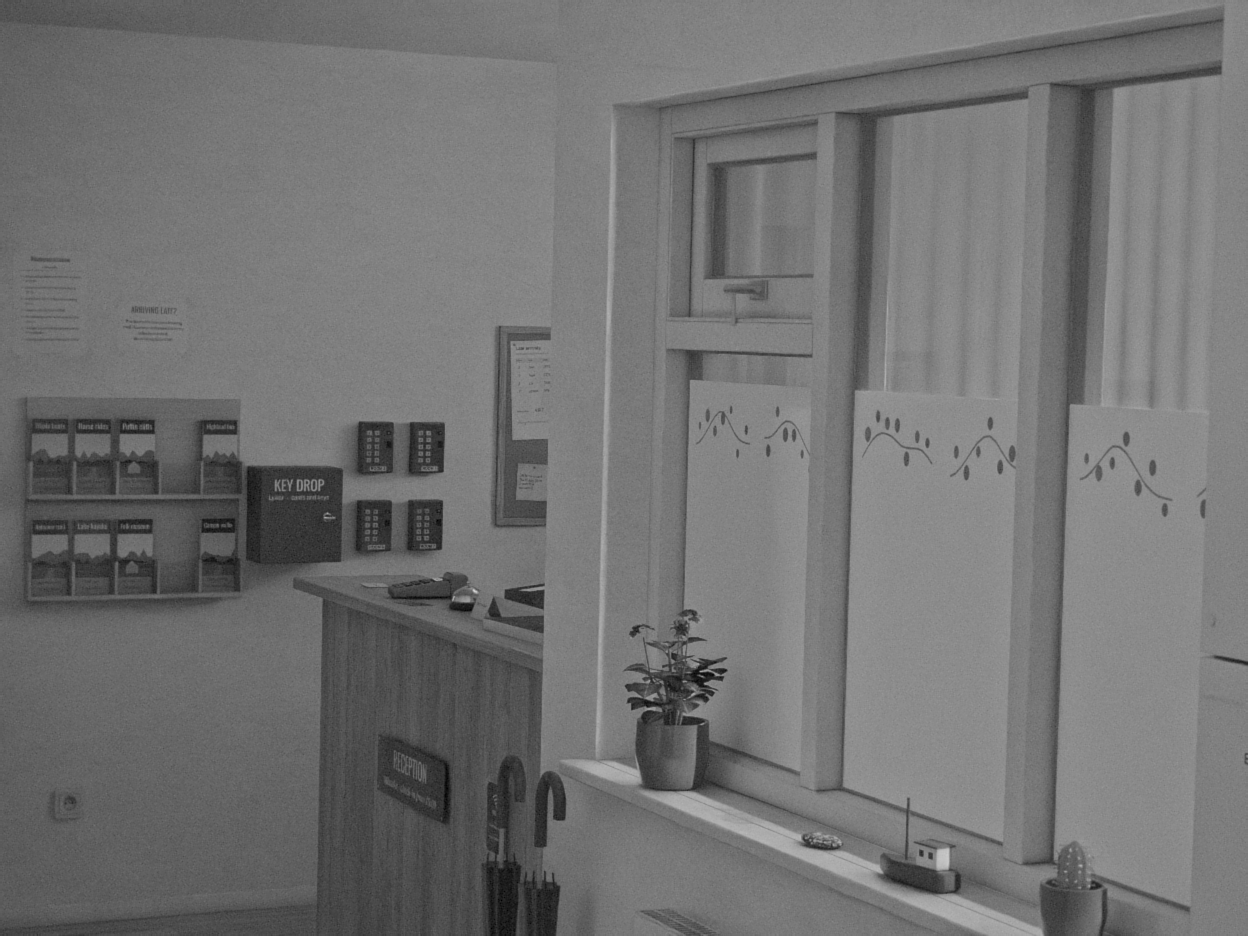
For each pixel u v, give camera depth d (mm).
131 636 7077
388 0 6162
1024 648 3491
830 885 3658
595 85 4555
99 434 6979
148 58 6999
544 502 7587
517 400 7527
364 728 5897
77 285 6951
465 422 7472
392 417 7372
